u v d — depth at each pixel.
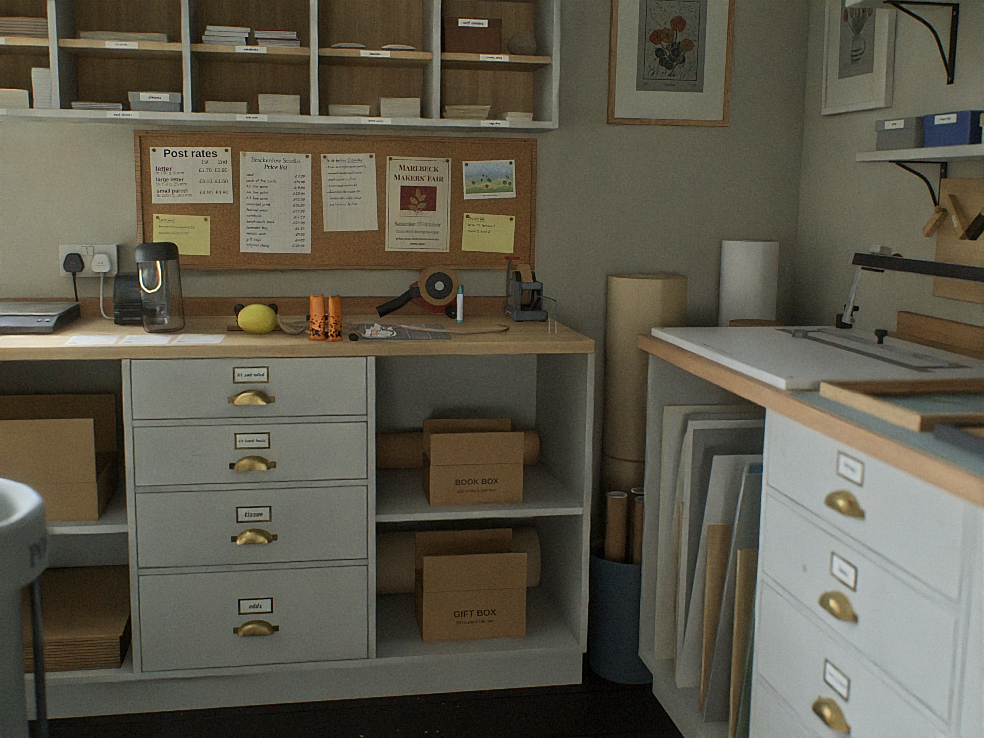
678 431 2.570
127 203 2.940
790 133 3.231
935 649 1.436
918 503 1.471
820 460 1.746
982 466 1.337
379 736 2.493
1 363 2.913
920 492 1.466
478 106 2.856
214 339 2.530
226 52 2.712
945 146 2.237
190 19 2.700
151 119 2.698
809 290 3.210
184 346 2.438
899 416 1.572
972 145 2.145
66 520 2.501
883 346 2.240
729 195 3.228
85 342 2.454
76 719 2.552
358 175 3.019
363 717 2.582
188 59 2.675
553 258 3.165
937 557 1.428
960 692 1.383
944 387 1.829
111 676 2.523
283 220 3.001
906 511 1.500
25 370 2.926
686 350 2.319
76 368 2.948
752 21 3.160
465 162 3.065
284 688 2.640
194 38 2.801
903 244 2.709
